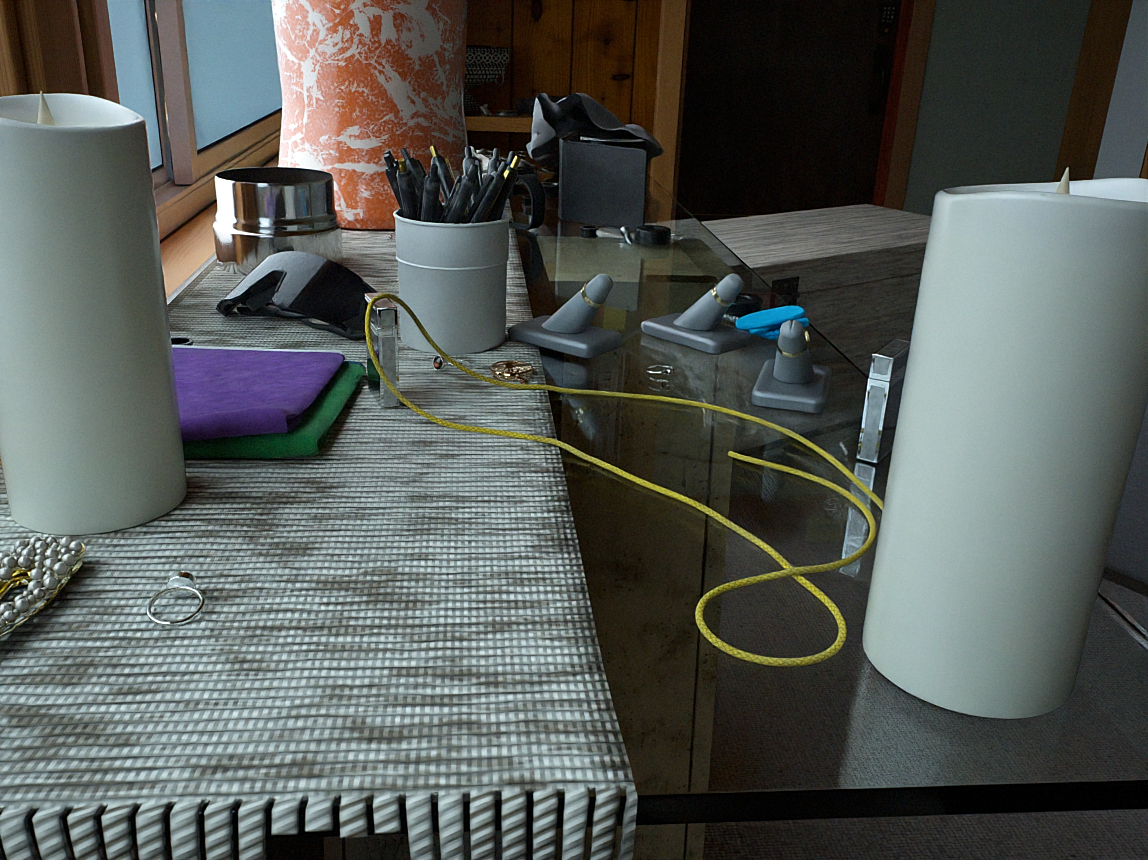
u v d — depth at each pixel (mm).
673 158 3167
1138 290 307
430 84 1098
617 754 321
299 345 724
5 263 412
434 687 361
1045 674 358
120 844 290
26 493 452
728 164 4580
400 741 326
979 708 362
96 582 421
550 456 559
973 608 350
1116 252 301
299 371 620
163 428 468
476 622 404
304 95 1092
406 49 1068
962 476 339
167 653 377
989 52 4407
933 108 4473
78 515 453
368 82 1069
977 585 347
